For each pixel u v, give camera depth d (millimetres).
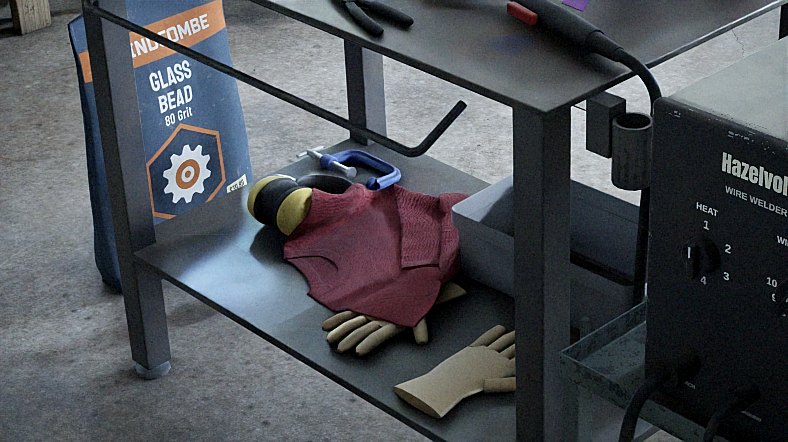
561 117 2013
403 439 2812
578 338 2586
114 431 2864
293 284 2754
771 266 1624
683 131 1644
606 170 3580
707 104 1650
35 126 3874
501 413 2431
